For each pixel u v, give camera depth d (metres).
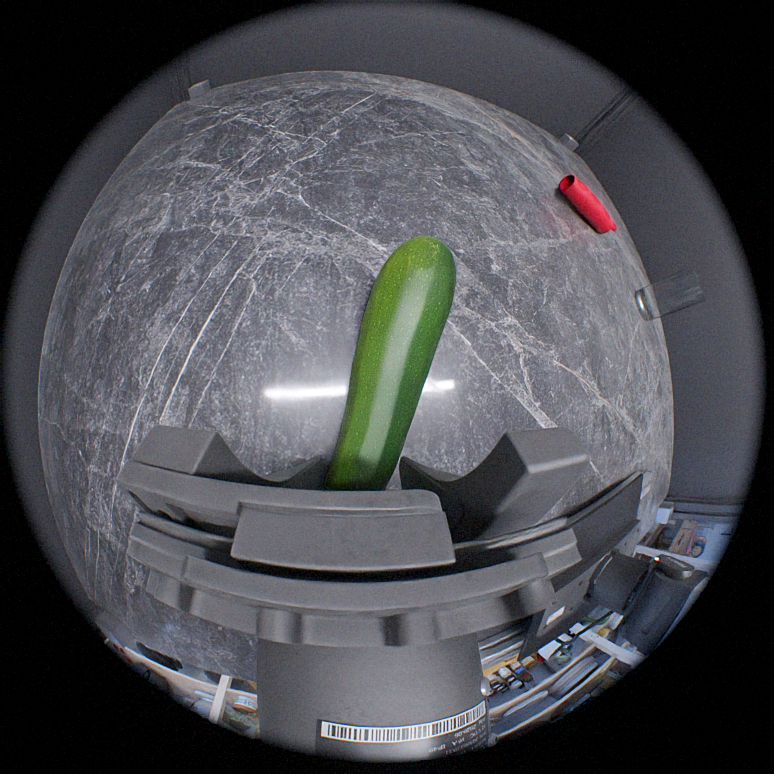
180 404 0.145
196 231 0.162
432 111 0.255
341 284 0.180
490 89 0.280
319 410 0.166
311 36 0.130
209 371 0.153
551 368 0.210
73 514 0.088
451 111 0.268
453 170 0.228
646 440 0.248
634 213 0.307
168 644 0.086
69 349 0.115
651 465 0.249
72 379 0.115
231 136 0.181
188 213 0.162
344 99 0.225
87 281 0.126
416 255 0.136
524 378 0.201
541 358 0.209
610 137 0.244
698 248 0.158
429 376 0.184
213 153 0.174
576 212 0.280
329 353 0.172
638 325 0.276
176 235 0.157
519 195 0.246
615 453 0.222
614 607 0.094
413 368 0.137
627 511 0.176
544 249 0.236
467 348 0.193
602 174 0.347
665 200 0.195
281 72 0.220
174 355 0.148
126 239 0.143
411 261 0.135
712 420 0.178
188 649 0.094
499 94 0.289
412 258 0.136
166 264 0.153
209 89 0.186
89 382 0.122
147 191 0.151
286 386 0.163
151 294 0.148
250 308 0.165
